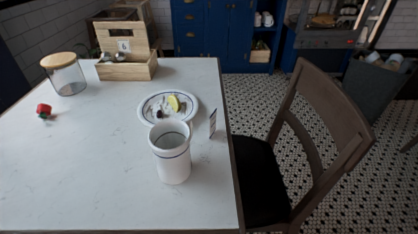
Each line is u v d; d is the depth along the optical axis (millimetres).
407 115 1759
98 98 622
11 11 1046
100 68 675
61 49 1415
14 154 449
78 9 1611
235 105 1887
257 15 2092
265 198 682
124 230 325
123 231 323
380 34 2512
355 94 1550
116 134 497
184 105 573
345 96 512
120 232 322
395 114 1771
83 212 347
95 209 351
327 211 1108
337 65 2087
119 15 2072
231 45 2125
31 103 604
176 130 400
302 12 1785
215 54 2191
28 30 1150
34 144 473
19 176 404
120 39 675
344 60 2041
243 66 2269
